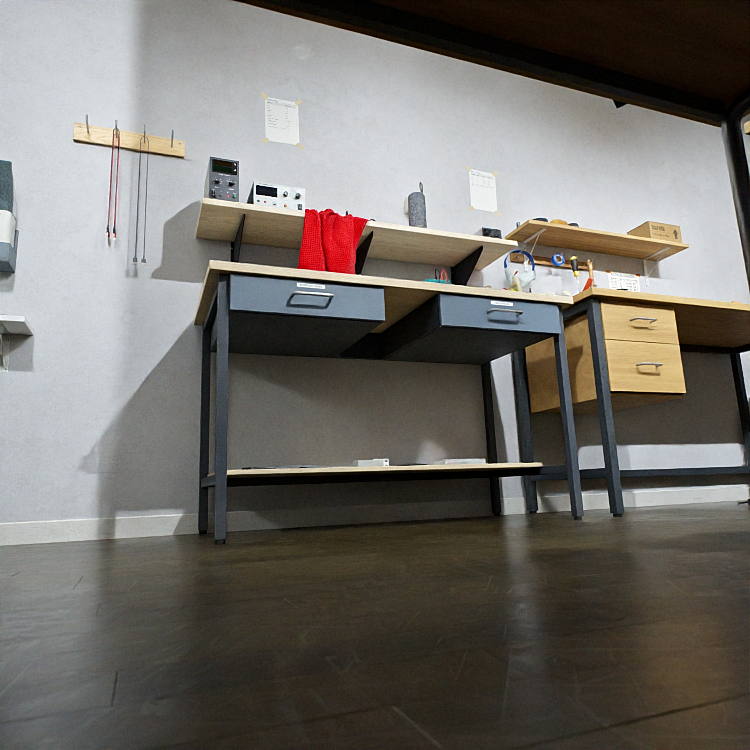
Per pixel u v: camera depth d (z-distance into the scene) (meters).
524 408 2.617
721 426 3.131
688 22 0.795
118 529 1.987
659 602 0.613
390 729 0.316
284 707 0.355
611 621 0.539
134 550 1.486
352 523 2.286
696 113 0.946
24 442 1.944
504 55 0.804
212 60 2.475
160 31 2.416
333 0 0.718
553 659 0.430
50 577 1.015
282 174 2.487
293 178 2.502
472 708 0.341
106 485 2.007
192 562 1.162
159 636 0.550
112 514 1.996
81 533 1.945
